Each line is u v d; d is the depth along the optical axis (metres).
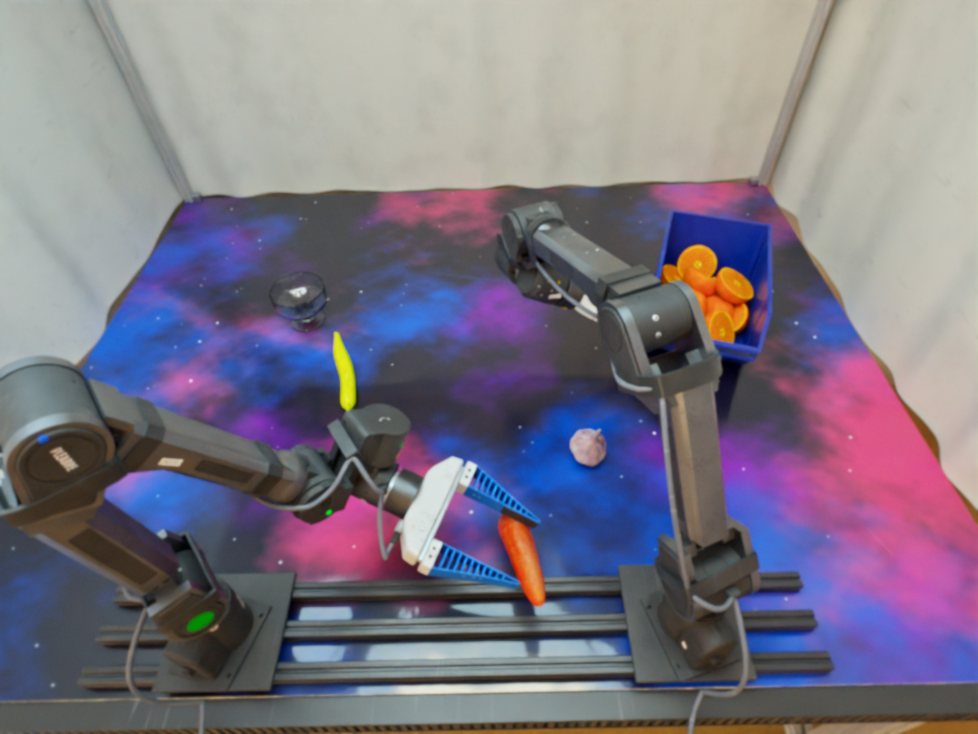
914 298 0.926
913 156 0.923
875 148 1.015
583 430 0.883
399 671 0.678
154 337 1.098
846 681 0.677
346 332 1.094
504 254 0.856
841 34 1.091
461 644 0.715
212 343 1.083
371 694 0.682
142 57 1.197
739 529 0.587
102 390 0.442
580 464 0.885
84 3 1.100
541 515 0.830
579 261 0.634
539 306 1.129
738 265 1.117
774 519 0.816
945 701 0.663
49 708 0.682
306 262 1.243
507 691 0.679
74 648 0.724
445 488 0.707
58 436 0.383
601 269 0.607
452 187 1.428
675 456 0.551
